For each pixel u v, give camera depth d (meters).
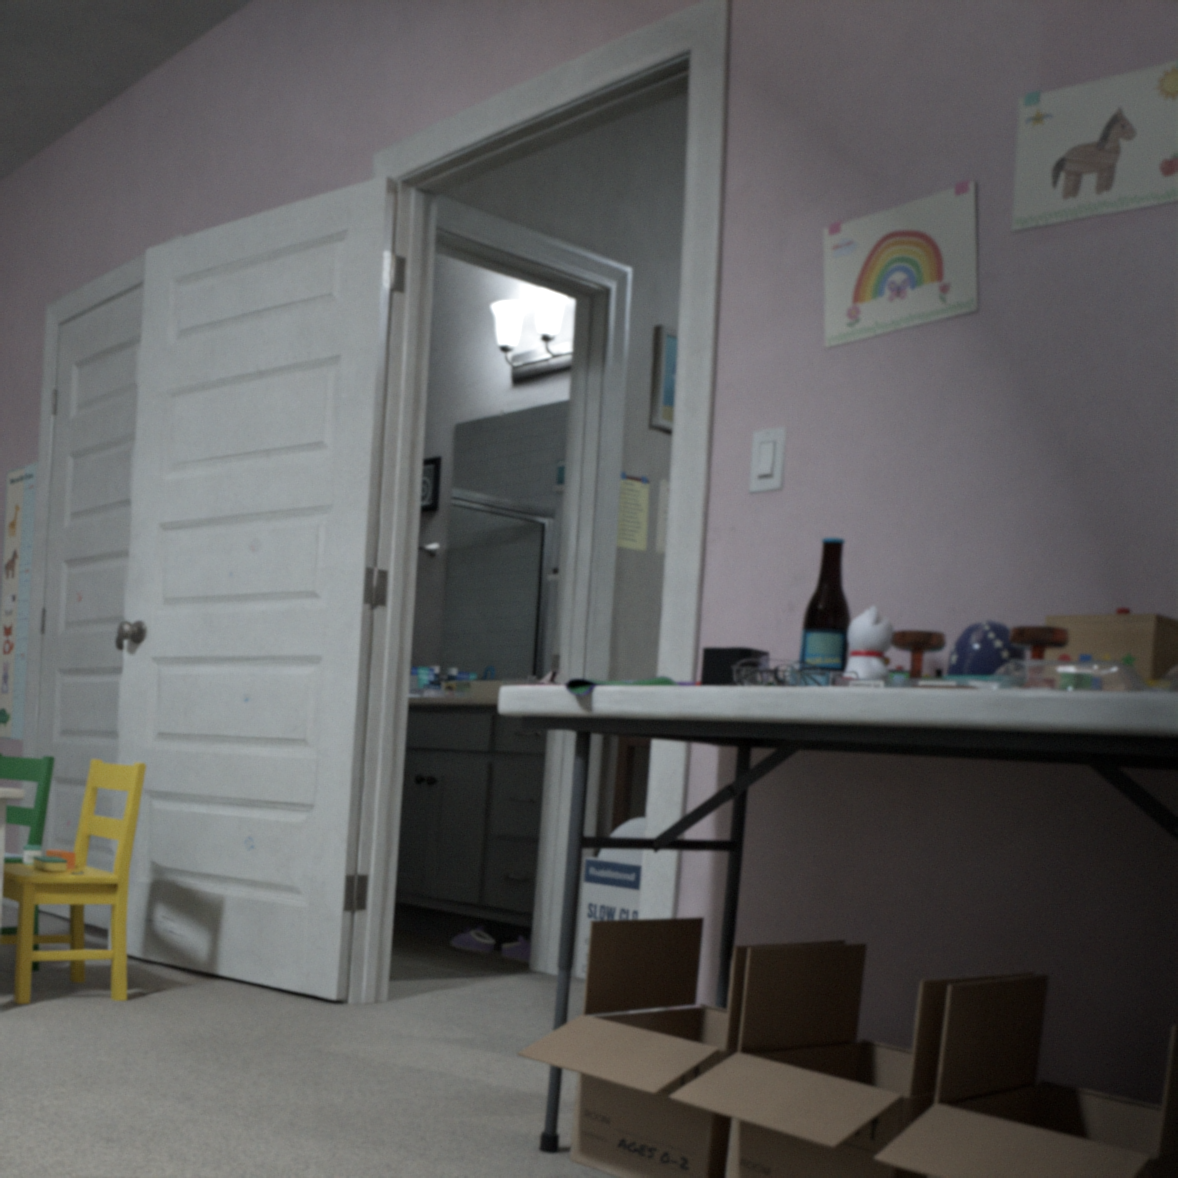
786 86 2.362
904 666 2.224
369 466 3.302
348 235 3.320
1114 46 1.876
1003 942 2.089
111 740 4.502
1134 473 1.900
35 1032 2.922
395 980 3.858
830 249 2.303
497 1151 2.209
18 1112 2.288
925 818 2.198
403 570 3.400
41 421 4.866
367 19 3.352
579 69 2.758
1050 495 2.008
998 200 2.049
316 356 3.408
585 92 2.751
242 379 3.600
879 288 2.232
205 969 3.756
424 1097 2.543
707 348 2.517
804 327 2.360
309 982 3.491
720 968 2.414
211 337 3.672
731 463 2.501
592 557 4.011
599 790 4.138
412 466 3.379
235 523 3.641
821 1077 1.792
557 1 2.817
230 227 3.603
